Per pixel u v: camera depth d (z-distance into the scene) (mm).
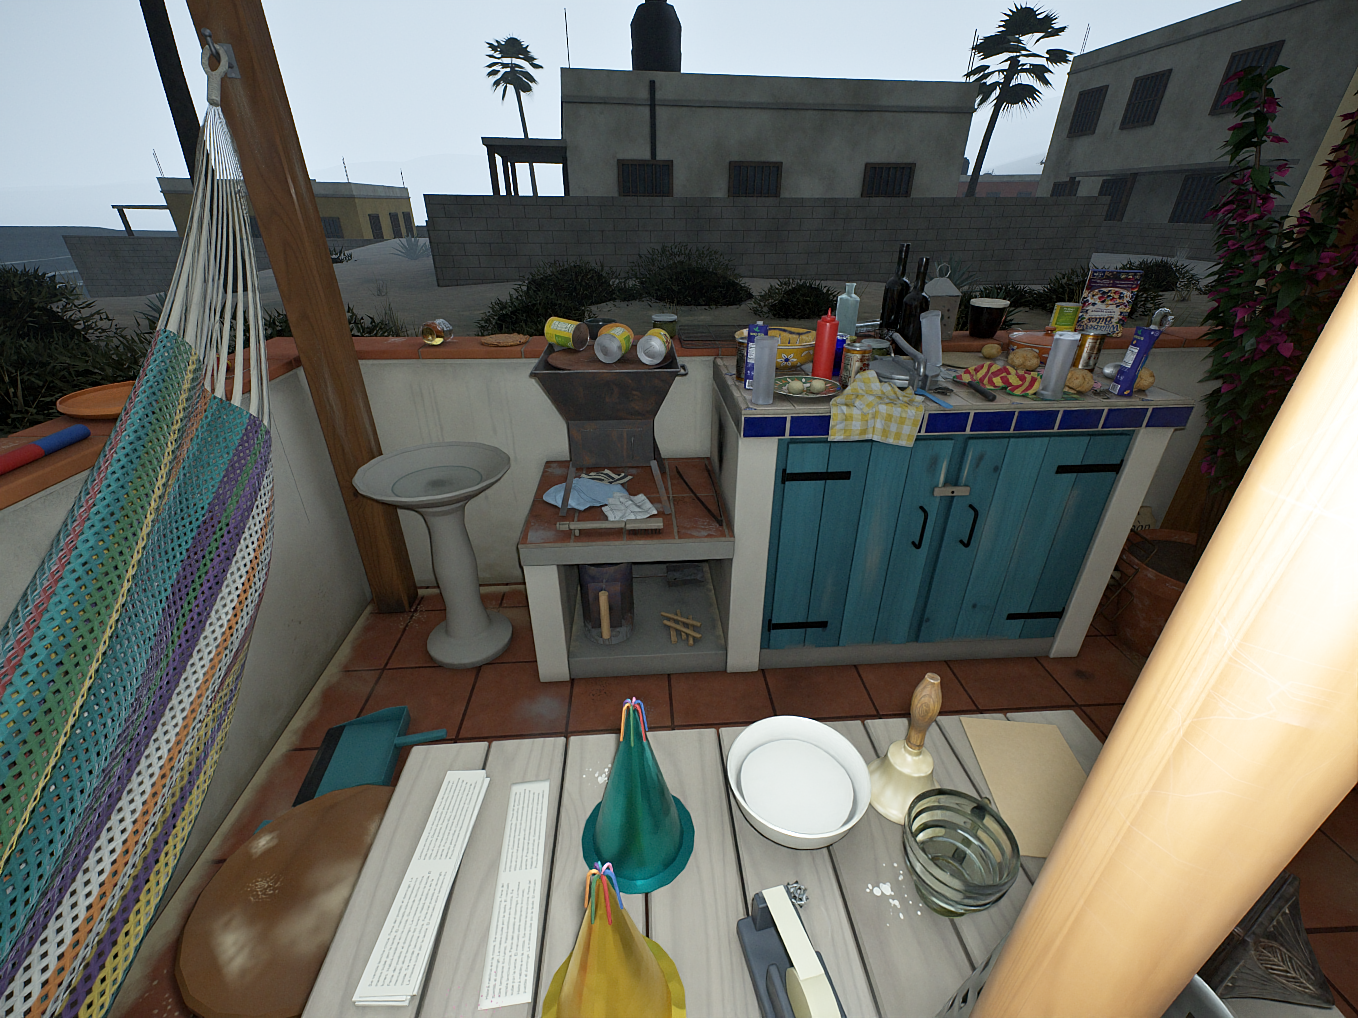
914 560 1657
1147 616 1828
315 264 1550
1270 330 1405
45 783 645
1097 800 148
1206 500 1741
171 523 966
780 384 1545
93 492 830
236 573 994
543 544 1527
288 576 1660
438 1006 461
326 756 1537
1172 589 1718
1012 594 1742
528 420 1950
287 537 1661
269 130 1405
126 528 823
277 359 1669
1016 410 1442
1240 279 1424
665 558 1575
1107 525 1657
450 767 651
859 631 1767
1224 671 115
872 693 1746
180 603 928
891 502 1562
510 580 2242
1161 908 139
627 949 398
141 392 931
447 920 514
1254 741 114
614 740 683
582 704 1702
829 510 1559
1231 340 1556
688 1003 462
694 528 1601
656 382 1477
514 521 2124
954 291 1892
